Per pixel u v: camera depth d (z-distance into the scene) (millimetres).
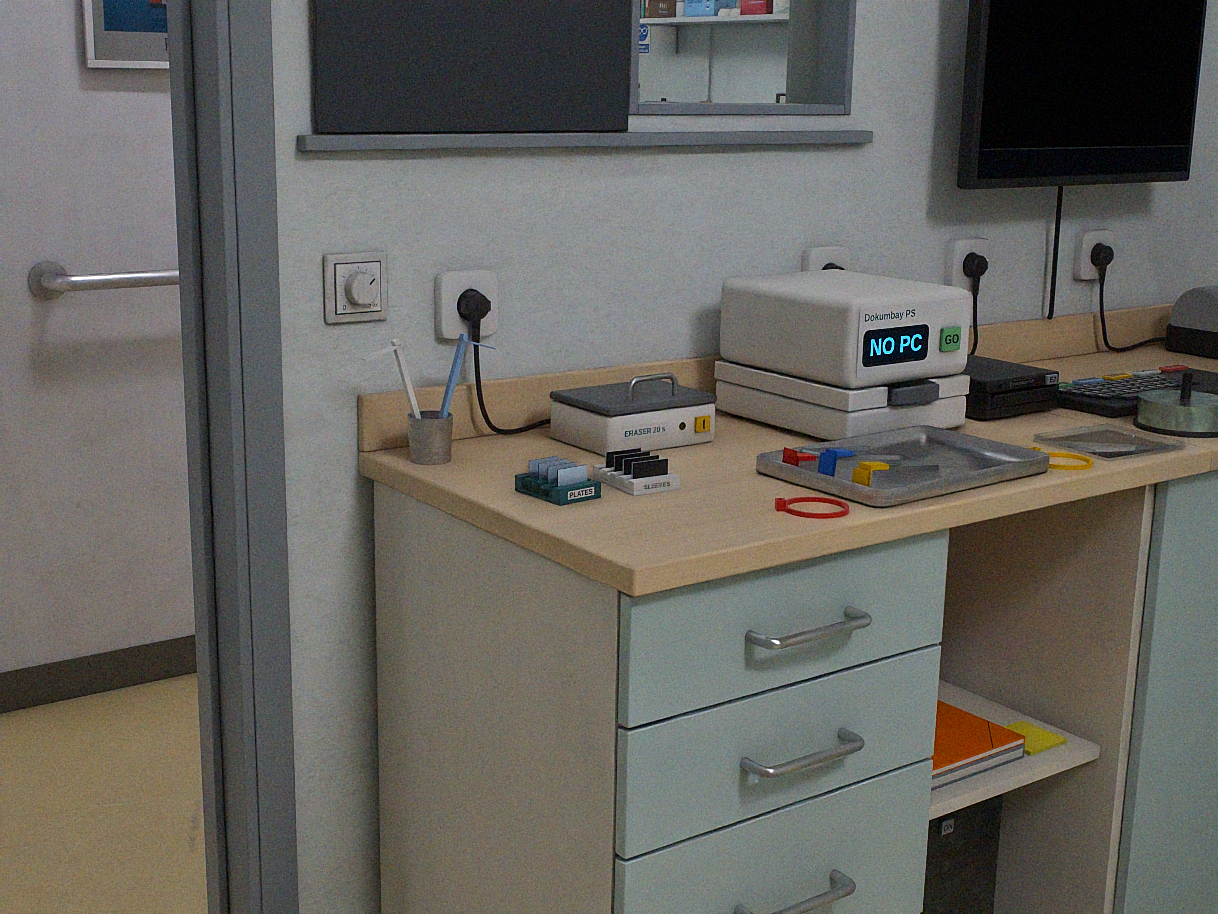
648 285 2125
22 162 3179
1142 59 2475
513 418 2019
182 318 1881
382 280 1878
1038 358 2612
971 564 2251
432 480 1779
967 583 2262
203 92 1745
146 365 3414
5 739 3242
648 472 1746
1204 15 2547
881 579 1708
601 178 2045
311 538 1901
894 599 1727
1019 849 2243
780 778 1676
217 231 1761
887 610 1724
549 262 2024
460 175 1922
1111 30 2417
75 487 3375
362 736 2000
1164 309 2790
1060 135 2396
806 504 1704
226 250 1753
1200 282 2865
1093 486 1865
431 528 1807
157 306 3402
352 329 1877
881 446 1959
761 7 6692
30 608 3370
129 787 3034
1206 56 2743
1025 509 1798
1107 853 2117
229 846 1971
